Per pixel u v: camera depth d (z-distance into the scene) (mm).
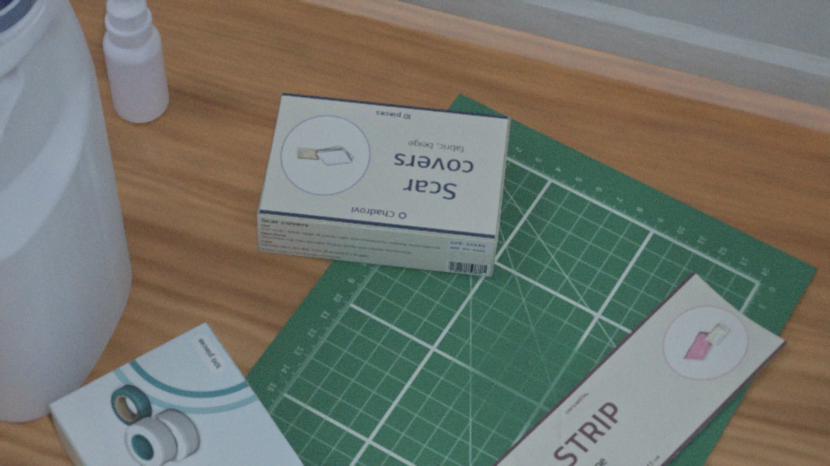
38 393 745
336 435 761
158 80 829
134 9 793
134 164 835
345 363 779
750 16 817
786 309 799
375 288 800
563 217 822
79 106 678
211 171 834
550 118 855
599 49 856
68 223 693
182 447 720
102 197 721
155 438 722
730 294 802
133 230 816
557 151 841
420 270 805
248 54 871
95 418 726
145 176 832
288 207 785
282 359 779
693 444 762
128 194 826
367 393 772
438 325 790
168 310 794
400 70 868
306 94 859
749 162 844
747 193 834
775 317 796
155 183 830
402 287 800
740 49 830
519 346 786
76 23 661
